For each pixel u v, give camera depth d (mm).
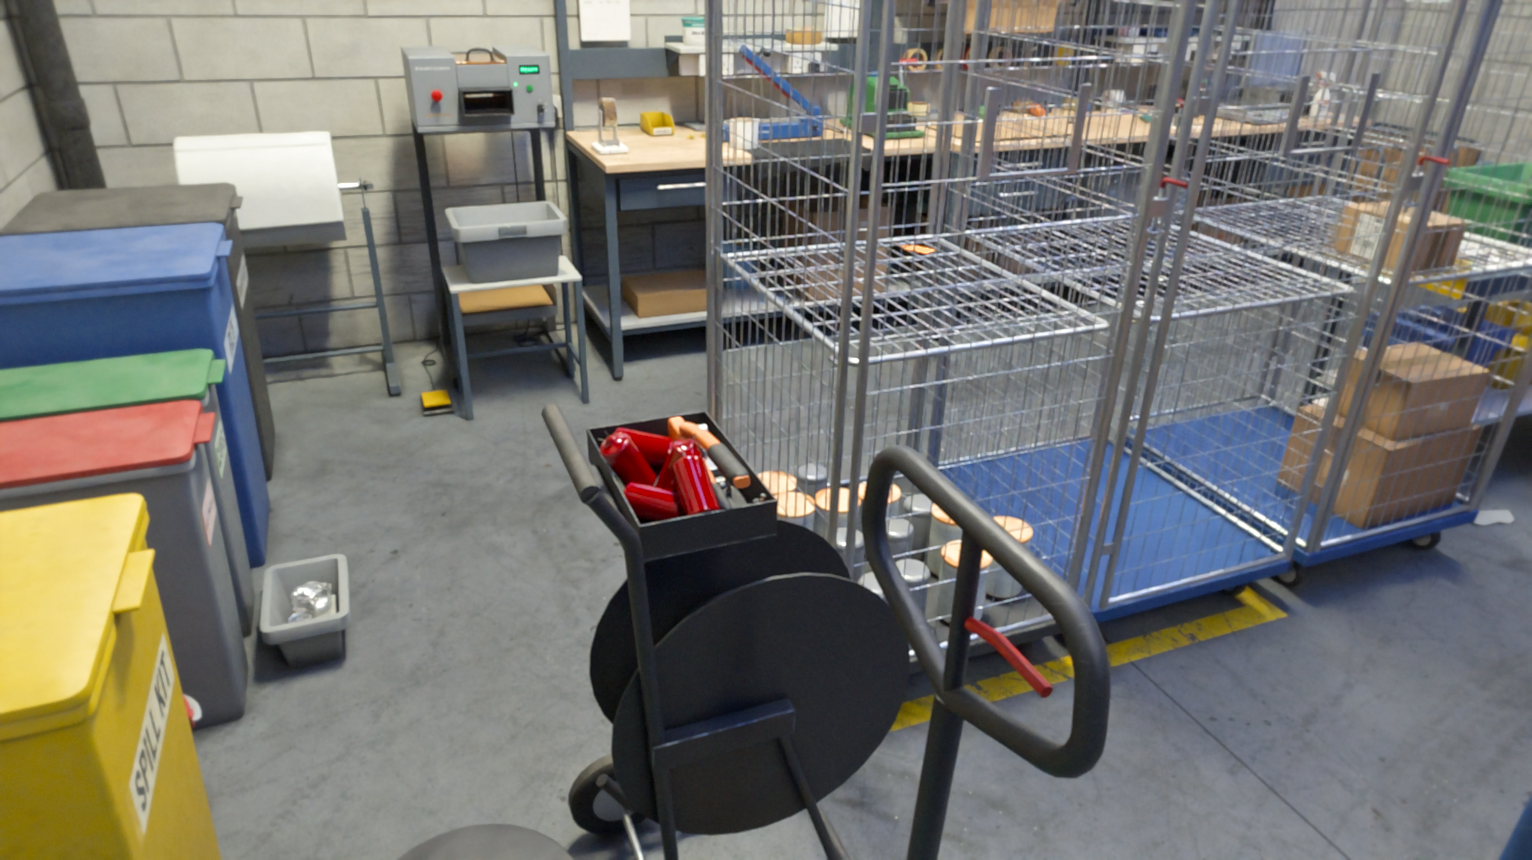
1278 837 2083
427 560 2914
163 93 3697
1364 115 2065
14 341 2363
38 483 1899
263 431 3244
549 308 4068
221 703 2283
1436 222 2471
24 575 1295
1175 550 2739
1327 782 2223
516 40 4077
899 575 1071
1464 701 2474
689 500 1376
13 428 2048
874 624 1594
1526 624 2762
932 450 3075
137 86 3658
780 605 1498
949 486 929
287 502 3188
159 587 2098
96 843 1219
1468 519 2974
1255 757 2285
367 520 3102
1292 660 2597
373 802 2110
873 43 4600
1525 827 161
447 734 2290
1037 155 4358
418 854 1802
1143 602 2540
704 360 4323
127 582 1309
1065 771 806
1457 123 2228
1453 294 3009
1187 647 2634
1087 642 762
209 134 3808
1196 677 2527
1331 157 5047
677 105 4445
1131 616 2749
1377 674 2556
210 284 2466
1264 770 2250
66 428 2053
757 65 4031
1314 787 2208
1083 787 2190
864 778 2198
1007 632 2354
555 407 1464
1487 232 3243
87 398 2182
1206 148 1948
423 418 3752
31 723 1104
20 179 3268
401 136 4070
